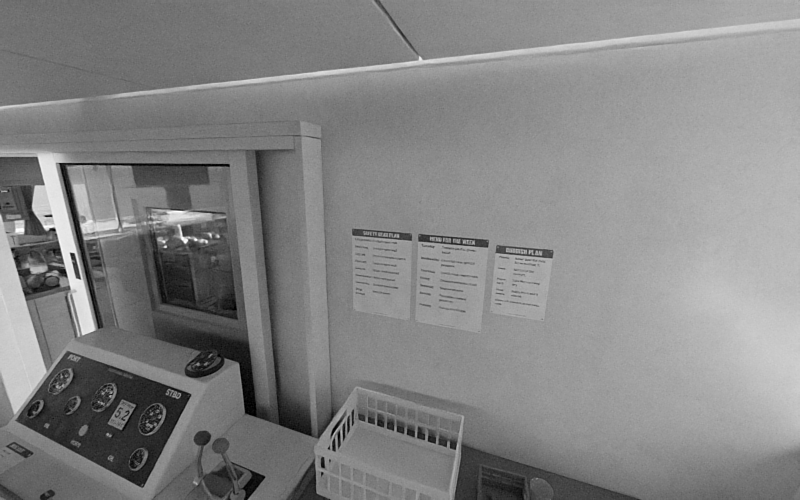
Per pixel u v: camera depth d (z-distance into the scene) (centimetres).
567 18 57.4
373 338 108.5
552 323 86.4
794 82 60.5
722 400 76.4
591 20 58.1
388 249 98.6
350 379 116.2
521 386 93.5
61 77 99.9
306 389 125.4
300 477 95.1
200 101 111.9
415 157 89.4
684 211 70.8
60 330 236.8
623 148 72.2
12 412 217.1
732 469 78.9
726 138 65.7
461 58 79.7
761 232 67.1
